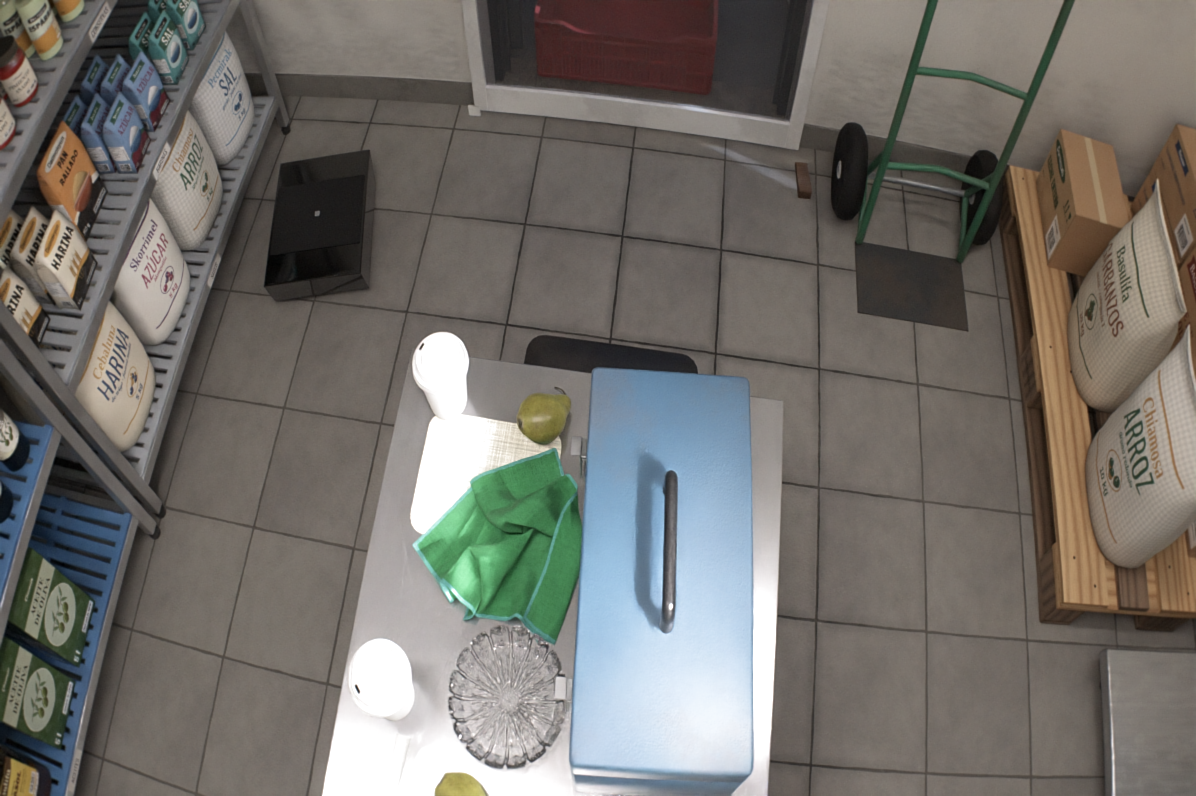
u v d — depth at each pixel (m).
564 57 2.686
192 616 2.001
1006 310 2.394
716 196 2.551
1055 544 1.959
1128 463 1.773
